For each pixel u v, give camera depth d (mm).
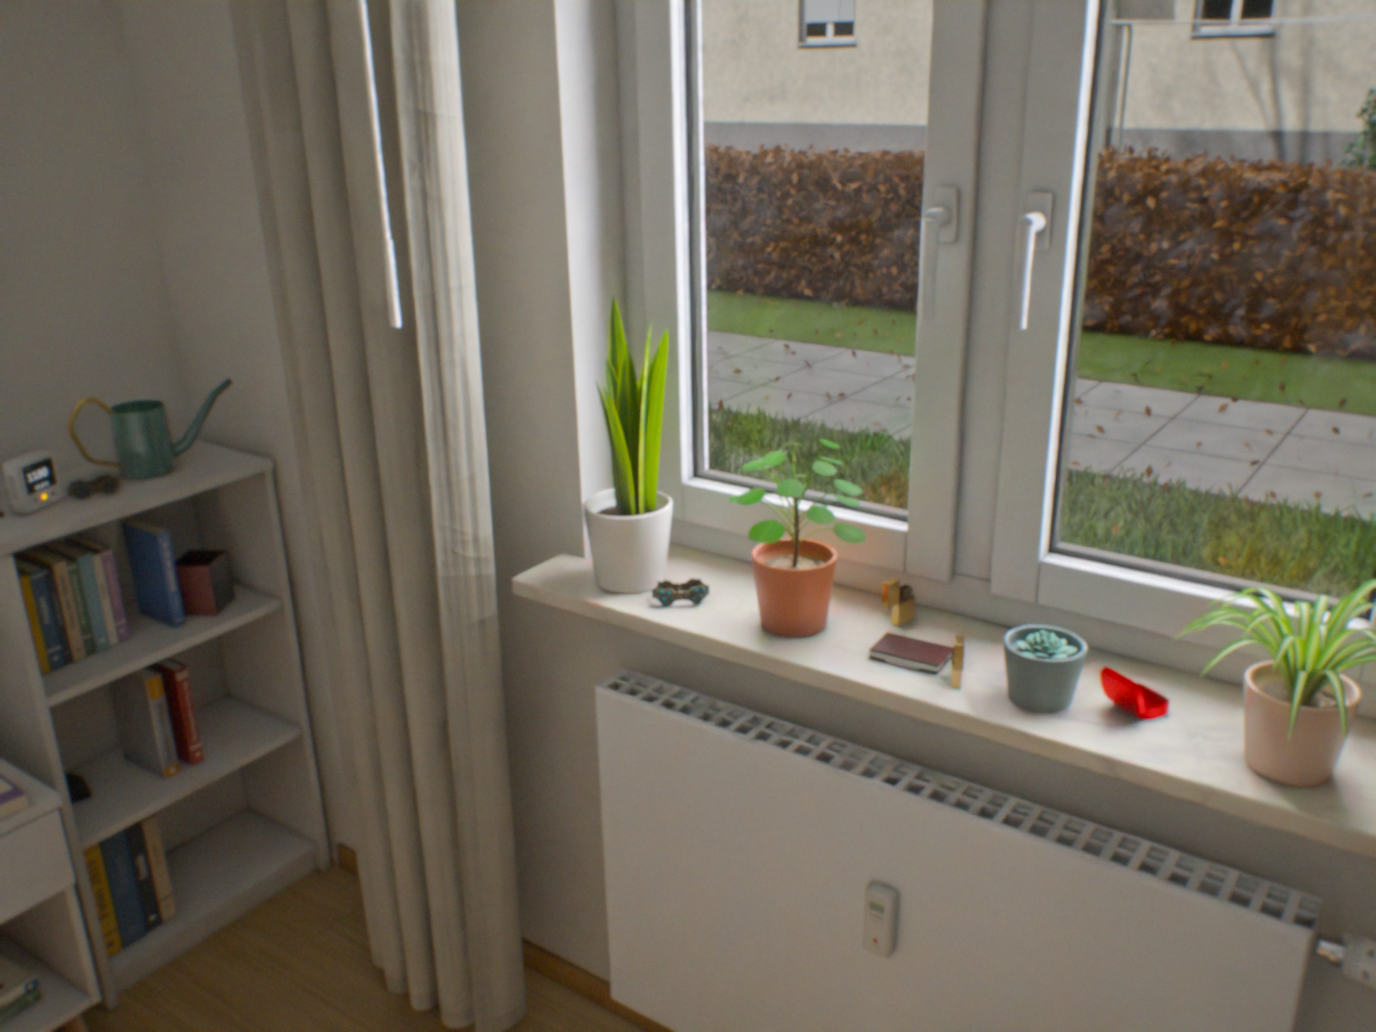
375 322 1661
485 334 1919
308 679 2525
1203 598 1484
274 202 1729
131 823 2238
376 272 1639
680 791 1811
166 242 2350
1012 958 1546
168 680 2338
